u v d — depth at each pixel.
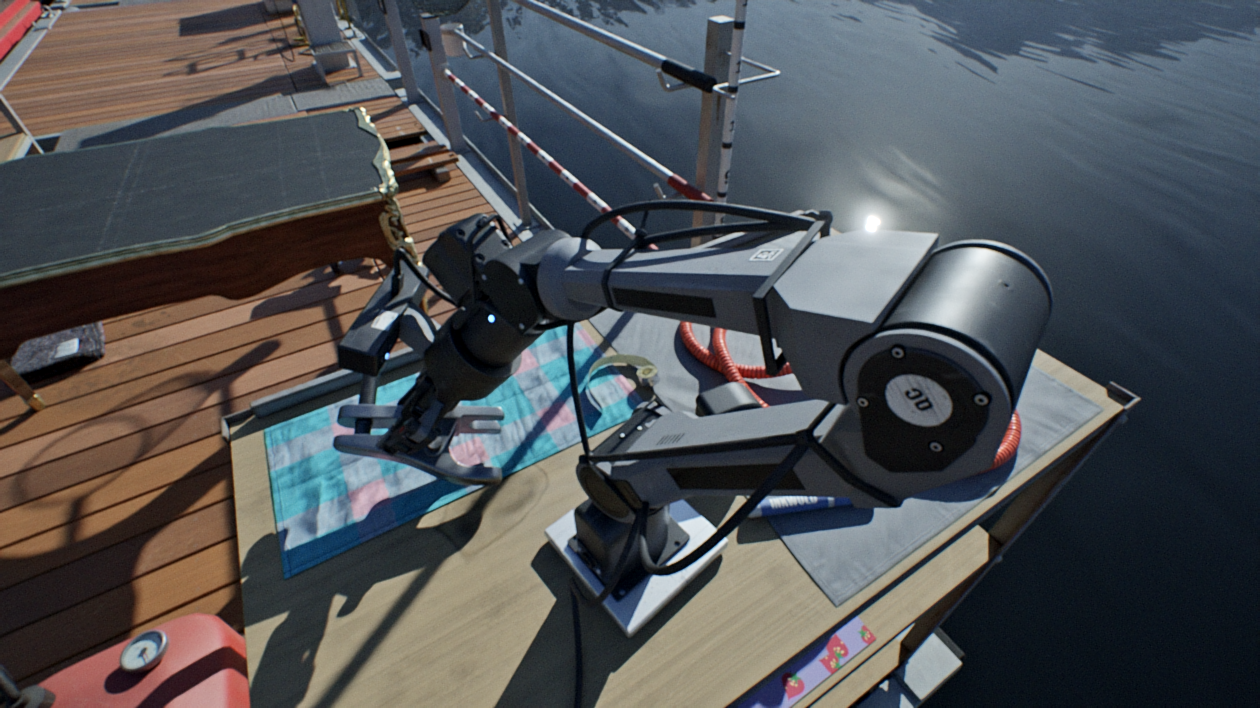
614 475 0.419
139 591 1.437
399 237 1.510
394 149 3.526
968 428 0.204
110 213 1.329
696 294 0.286
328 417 0.687
